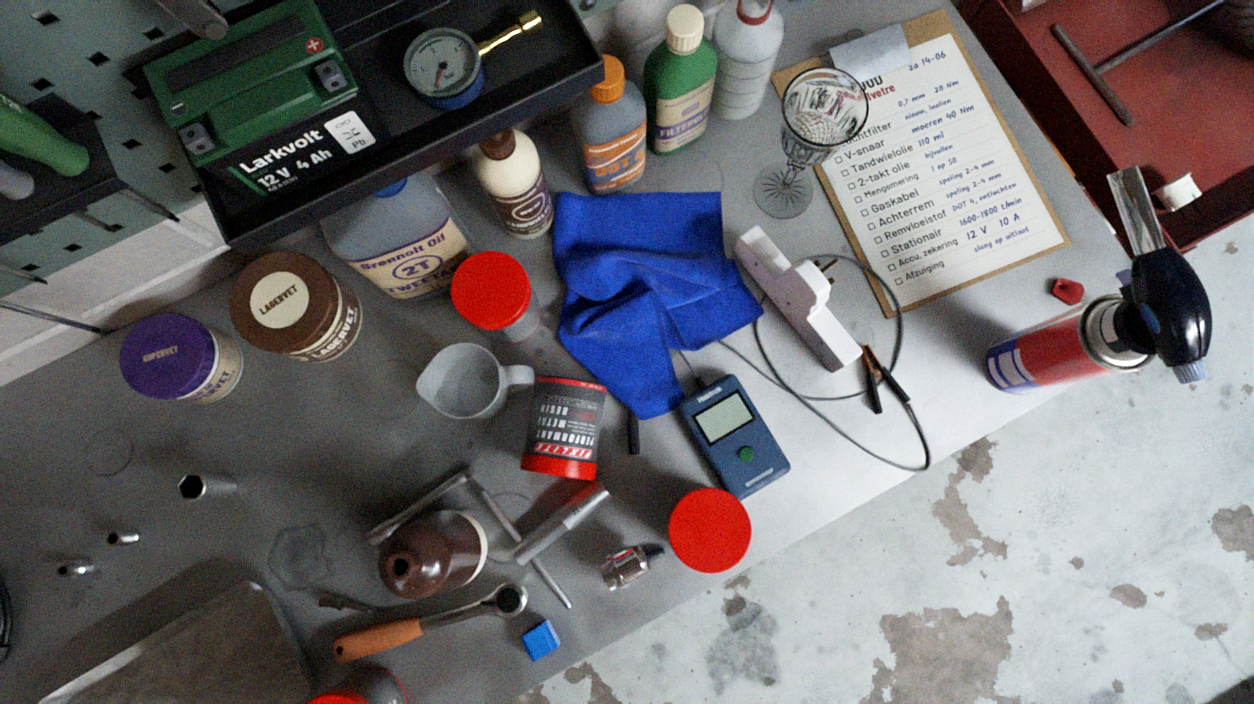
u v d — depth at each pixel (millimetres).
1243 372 1622
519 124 760
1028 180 754
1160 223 863
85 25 405
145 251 647
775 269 692
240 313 656
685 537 601
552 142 772
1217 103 891
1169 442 1594
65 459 714
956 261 738
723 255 731
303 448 714
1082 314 567
